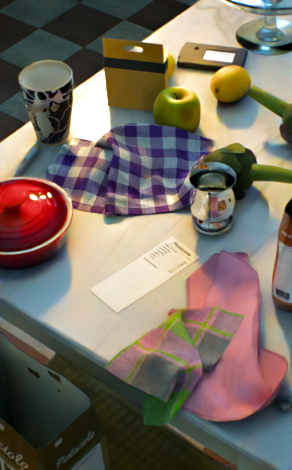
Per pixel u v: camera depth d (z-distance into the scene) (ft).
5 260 4.362
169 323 4.056
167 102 4.930
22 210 4.419
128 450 4.884
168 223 4.609
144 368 3.941
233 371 3.901
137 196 4.744
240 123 5.126
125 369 4.001
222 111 5.206
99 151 4.842
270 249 4.457
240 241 4.503
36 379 4.248
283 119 4.912
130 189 4.746
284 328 4.121
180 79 5.432
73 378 5.231
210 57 5.521
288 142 4.936
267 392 3.847
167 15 10.589
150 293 4.299
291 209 3.960
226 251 4.352
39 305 4.278
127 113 5.230
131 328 4.161
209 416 3.789
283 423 3.778
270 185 4.768
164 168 4.850
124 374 3.988
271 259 4.412
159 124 5.009
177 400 3.830
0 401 4.566
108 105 5.280
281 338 4.083
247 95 5.299
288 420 3.787
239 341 3.990
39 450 3.749
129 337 4.127
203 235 4.542
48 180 4.848
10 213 4.408
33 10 10.803
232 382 3.881
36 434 4.657
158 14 10.612
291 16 5.860
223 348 3.988
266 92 4.977
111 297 4.289
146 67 5.037
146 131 4.951
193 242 4.512
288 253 3.932
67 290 4.334
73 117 5.228
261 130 5.077
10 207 4.367
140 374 3.941
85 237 4.568
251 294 4.189
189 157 4.927
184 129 4.978
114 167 4.719
